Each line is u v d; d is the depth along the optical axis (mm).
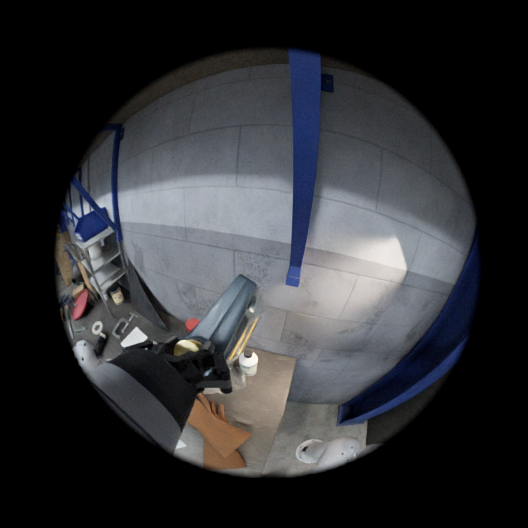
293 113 129
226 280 635
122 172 526
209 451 255
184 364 129
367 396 887
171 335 764
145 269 772
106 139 431
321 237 476
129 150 459
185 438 291
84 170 599
